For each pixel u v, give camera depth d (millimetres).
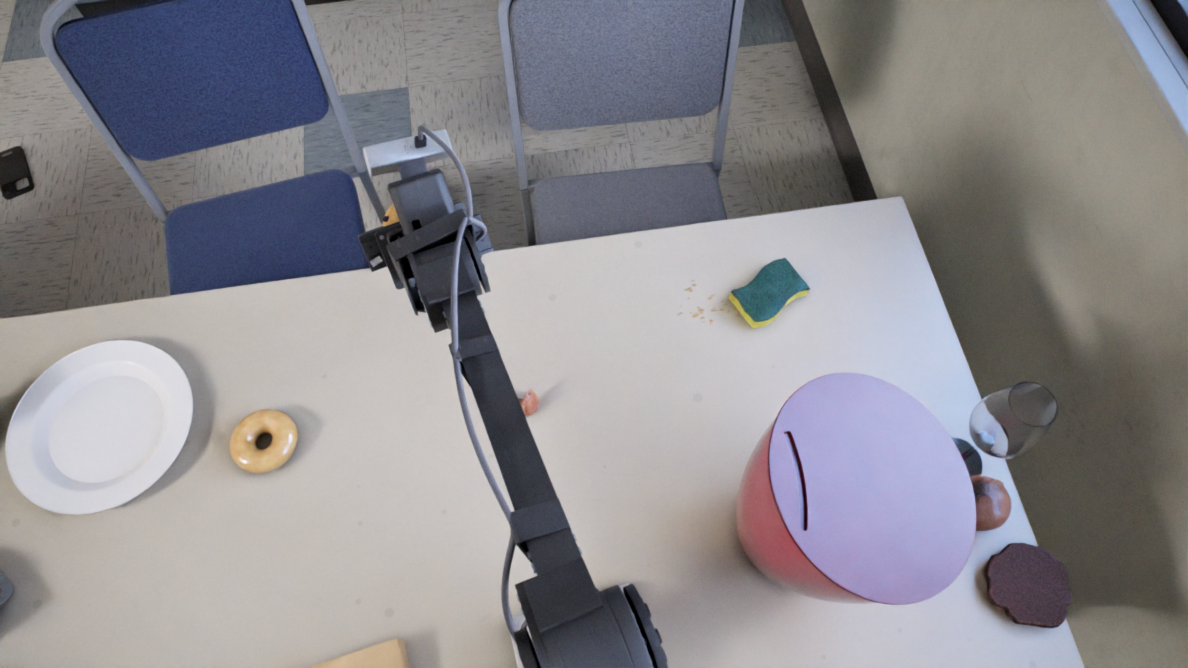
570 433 1172
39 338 1236
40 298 2103
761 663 1037
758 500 905
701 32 1488
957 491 927
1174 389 1203
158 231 2194
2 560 1089
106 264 2148
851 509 875
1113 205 1275
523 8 1408
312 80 1564
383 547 1100
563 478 1142
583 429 1174
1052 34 1358
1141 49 1130
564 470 1148
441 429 1174
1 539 1102
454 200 2240
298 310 1258
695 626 1056
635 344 1234
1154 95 1110
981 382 1743
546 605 516
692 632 1053
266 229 1634
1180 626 1255
